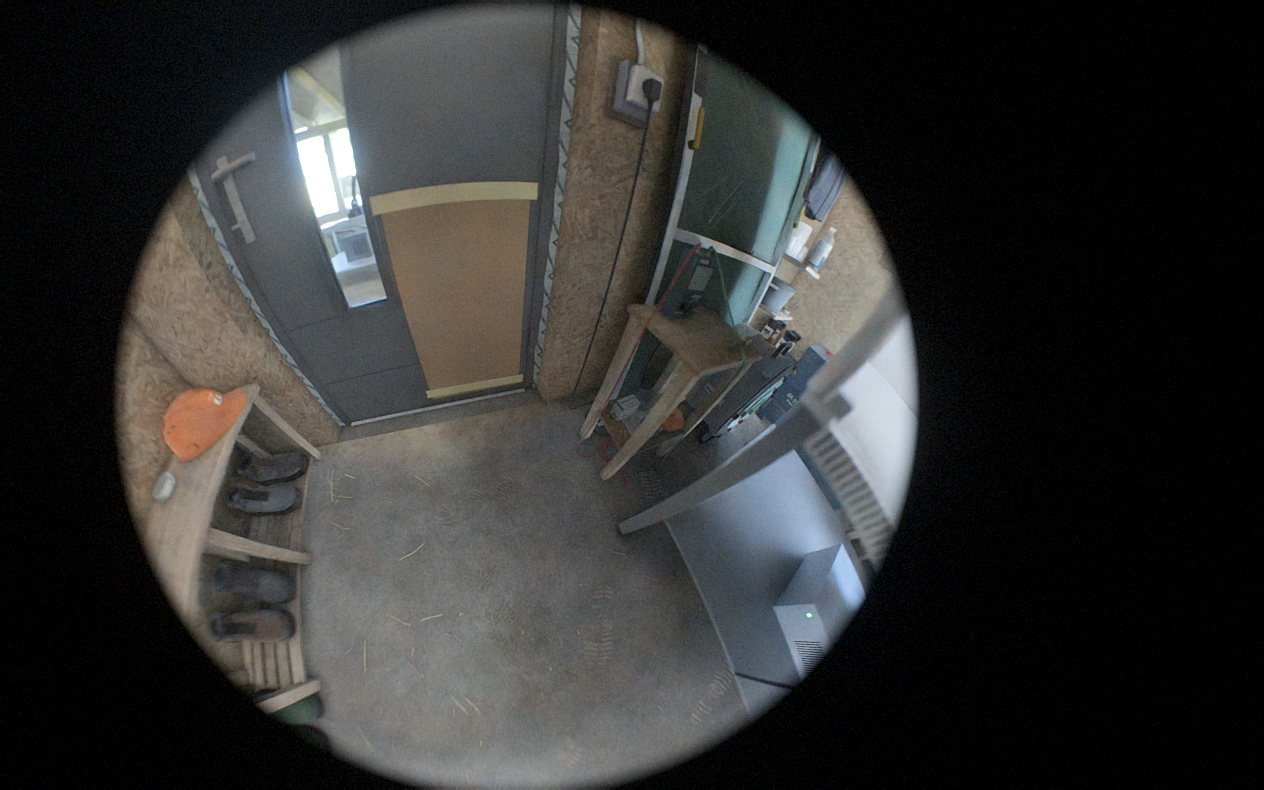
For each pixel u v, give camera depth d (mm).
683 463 903
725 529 500
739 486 587
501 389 1113
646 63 184
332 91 956
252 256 354
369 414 970
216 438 355
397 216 458
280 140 199
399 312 674
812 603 207
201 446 322
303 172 294
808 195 359
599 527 739
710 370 388
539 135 384
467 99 284
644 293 591
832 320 713
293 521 599
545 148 414
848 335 628
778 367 568
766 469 620
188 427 290
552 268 710
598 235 559
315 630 412
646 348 793
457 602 564
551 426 1023
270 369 536
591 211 499
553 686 394
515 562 661
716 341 461
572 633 507
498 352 927
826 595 200
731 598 366
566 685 394
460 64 212
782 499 532
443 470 866
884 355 264
